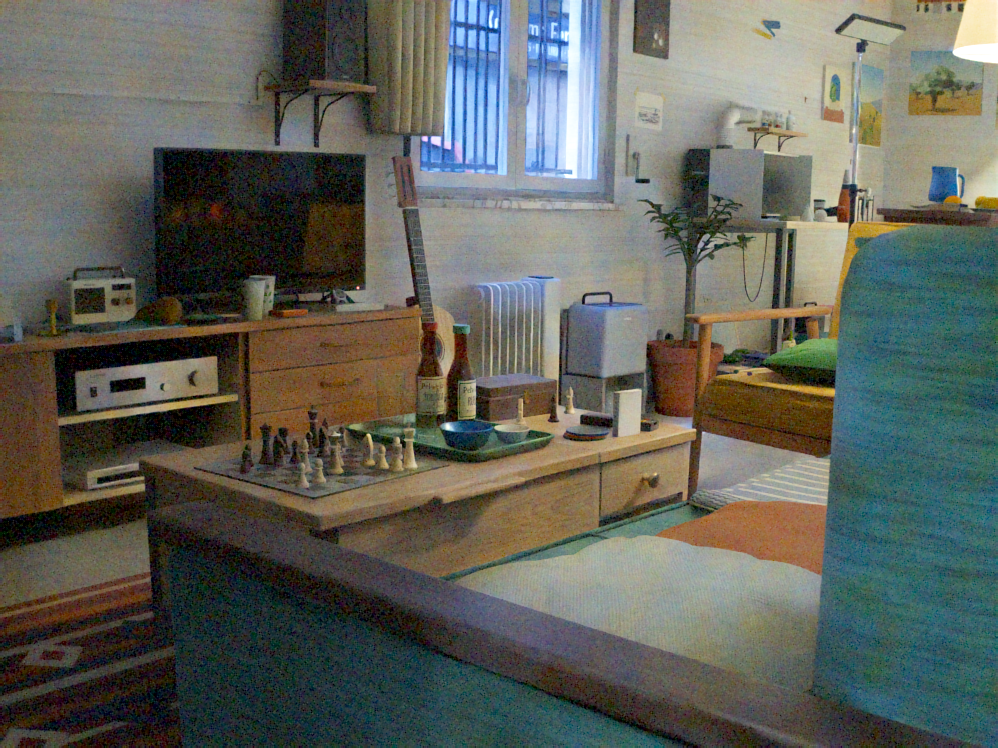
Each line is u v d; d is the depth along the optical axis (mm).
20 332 2646
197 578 1083
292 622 992
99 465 2908
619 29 4799
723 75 5450
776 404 3135
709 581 1017
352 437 2291
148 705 2010
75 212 3083
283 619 1000
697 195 5250
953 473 661
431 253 4172
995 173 6500
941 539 671
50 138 2986
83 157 3073
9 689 2033
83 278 3060
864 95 6563
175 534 1088
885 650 705
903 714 703
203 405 3284
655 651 809
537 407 2584
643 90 4989
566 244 4747
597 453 2230
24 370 2630
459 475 2003
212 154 3197
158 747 1855
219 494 1892
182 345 3313
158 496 2043
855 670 720
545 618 867
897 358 673
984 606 662
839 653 730
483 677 851
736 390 3237
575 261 4808
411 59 3693
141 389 2926
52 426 2708
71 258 3097
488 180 4367
